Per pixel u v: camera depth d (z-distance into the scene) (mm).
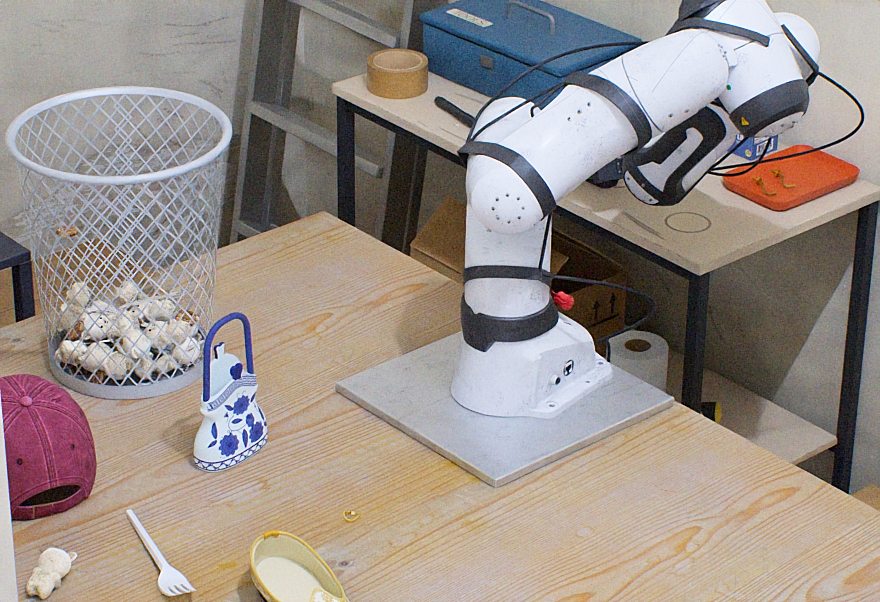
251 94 4753
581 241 4497
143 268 4643
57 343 3510
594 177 3731
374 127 4868
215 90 4858
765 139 3963
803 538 3121
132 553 3078
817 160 3950
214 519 3145
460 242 4286
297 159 5066
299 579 3000
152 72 4740
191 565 3057
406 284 3694
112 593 3003
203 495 3193
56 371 3434
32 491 3110
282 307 3629
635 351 4179
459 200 4733
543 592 3015
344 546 3096
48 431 3112
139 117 4760
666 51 3135
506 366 3318
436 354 3485
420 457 3278
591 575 3047
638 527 3139
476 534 3122
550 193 3142
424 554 3083
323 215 3888
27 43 4527
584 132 3155
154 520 3142
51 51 4568
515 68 4087
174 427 3337
